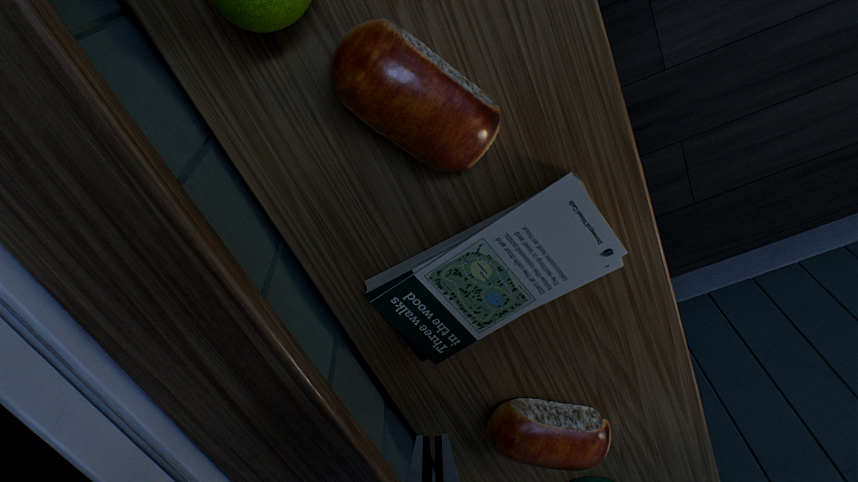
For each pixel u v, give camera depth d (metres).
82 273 0.320
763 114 1.292
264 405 0.378
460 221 0.507
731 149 1.336
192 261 0.317
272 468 0.412
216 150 0.475
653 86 1.254
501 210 0.502
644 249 0.526
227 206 0.458
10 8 0.246
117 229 0.305
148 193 0.295
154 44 0.424
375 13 0.414
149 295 0.329
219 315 0.337
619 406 0.635
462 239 0.500
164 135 0.410
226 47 0.424
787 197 1.407
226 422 0.386
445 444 0.167
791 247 1.438
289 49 0.426
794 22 1.186
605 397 0.627
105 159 0.284
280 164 0.475
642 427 0.655
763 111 1.288
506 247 0.493
